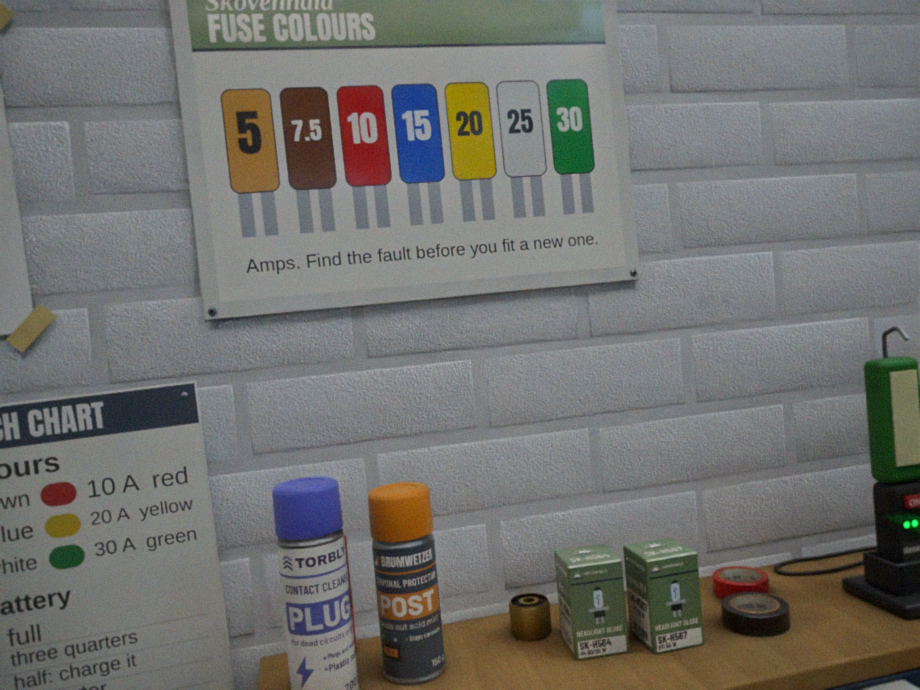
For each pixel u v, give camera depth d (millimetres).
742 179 840
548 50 780
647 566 655
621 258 801
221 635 717
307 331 735
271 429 728
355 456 748
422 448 763
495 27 767
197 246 705
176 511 706
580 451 800
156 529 702
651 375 817
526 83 775
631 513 814
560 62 783
